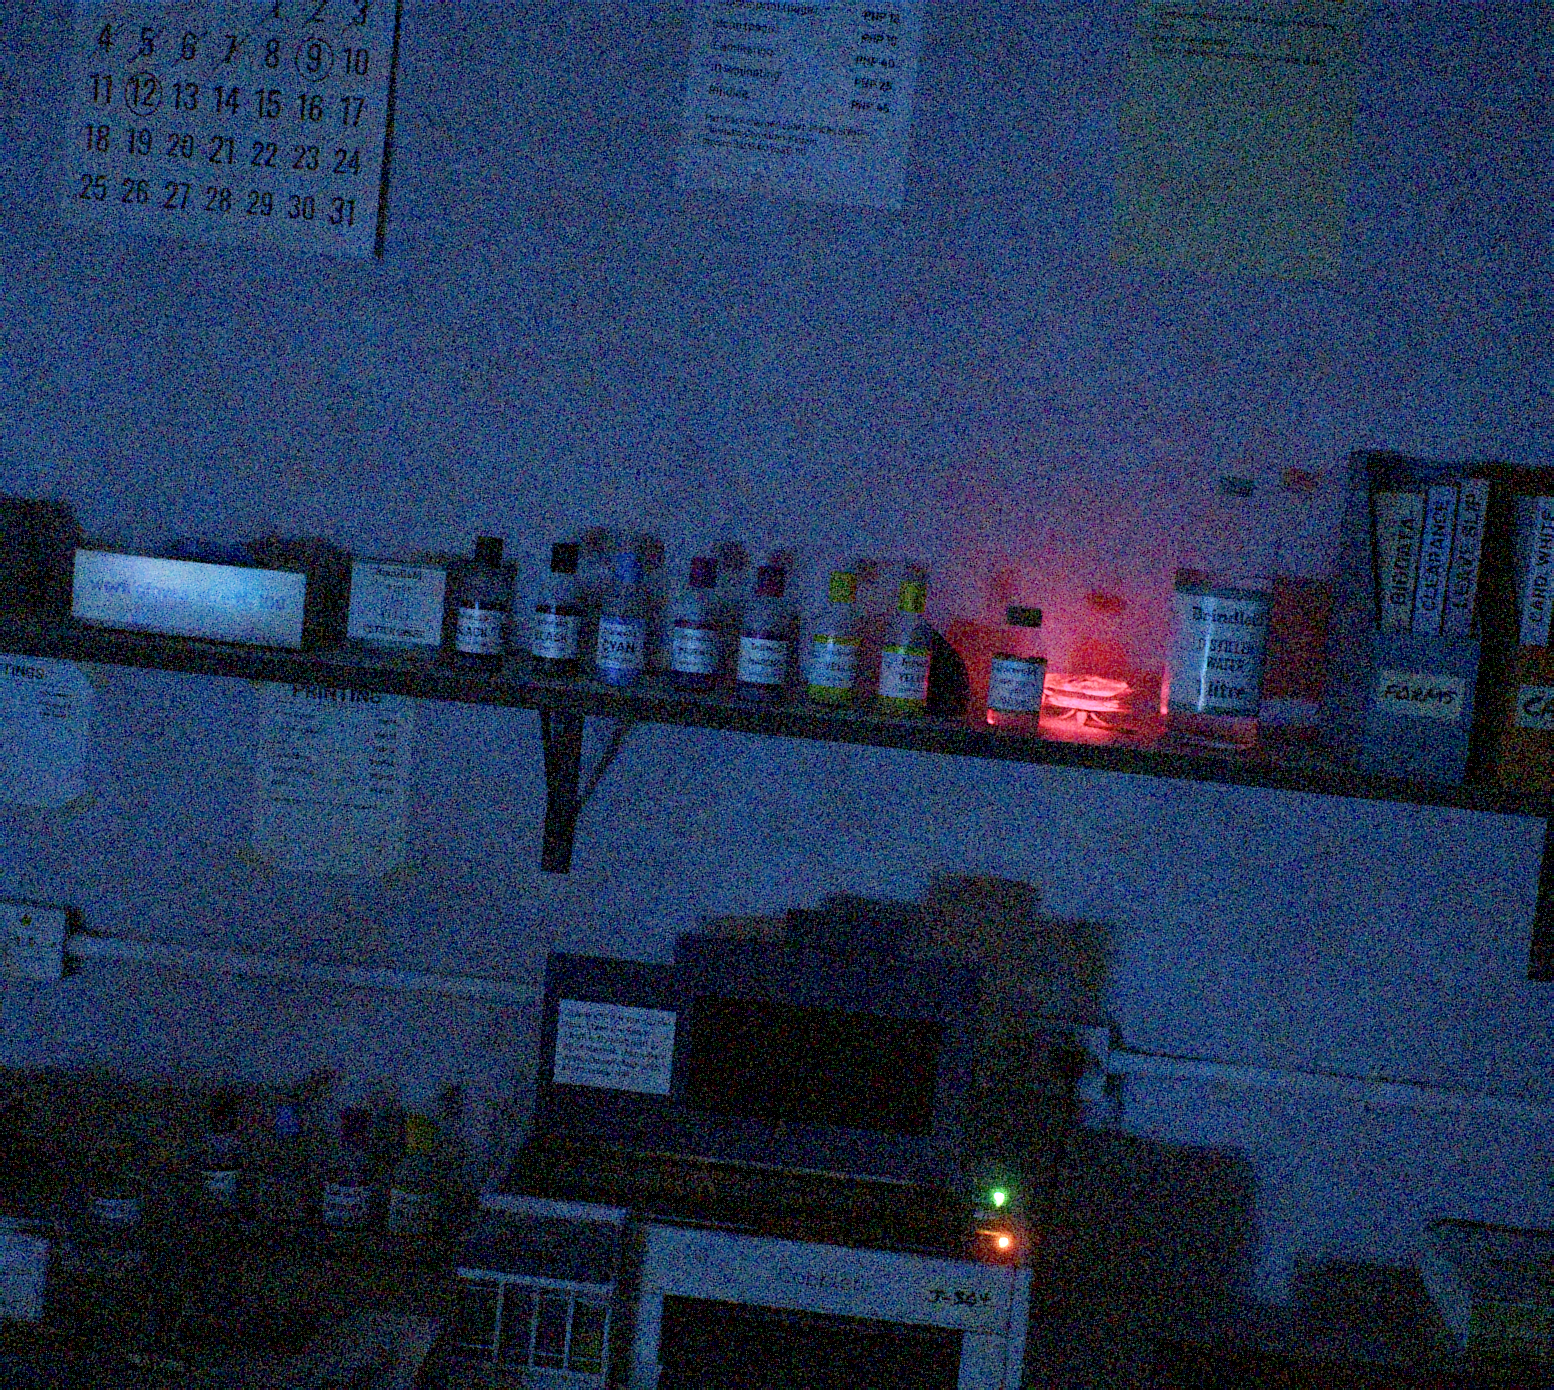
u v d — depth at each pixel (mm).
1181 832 2279
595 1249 1852
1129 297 2237
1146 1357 2138
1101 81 2221
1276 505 2246
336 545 2303
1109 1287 2317
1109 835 2283
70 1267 1965
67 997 2360
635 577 2109
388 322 2281
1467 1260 2168
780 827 2302
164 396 2301
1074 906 2291
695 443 2274
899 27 2227
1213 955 2288
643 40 2243
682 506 2280
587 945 2324
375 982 2318
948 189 2238
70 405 2307
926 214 2241
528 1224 1897
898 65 2230
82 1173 2347
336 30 2251
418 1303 2081
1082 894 2290
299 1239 2182
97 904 2350
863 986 2049
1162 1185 2311
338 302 2282
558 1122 2093
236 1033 2353
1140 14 2212
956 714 2160
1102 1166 2312
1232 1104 2299
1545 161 2203
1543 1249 2225
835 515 2272
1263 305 2230
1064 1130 2196
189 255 2287
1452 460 2232
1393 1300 2307
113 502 2313
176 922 2347
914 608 2094
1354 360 2230
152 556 2150
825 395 2262
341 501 2299
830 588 2138
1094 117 2224
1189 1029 2295
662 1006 2065
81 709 2332
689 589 2287
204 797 2334
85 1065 2365
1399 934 2275
